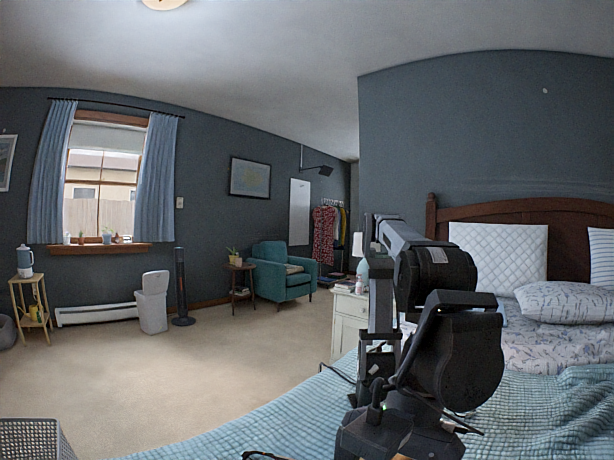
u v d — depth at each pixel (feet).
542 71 2.961
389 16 3.709
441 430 0.509
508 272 3.430
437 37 4.039
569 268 2.950
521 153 3.778
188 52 4.838
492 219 4.193
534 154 3.565
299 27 4.345
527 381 1.298
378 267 1.609
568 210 2.959
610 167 2.083
